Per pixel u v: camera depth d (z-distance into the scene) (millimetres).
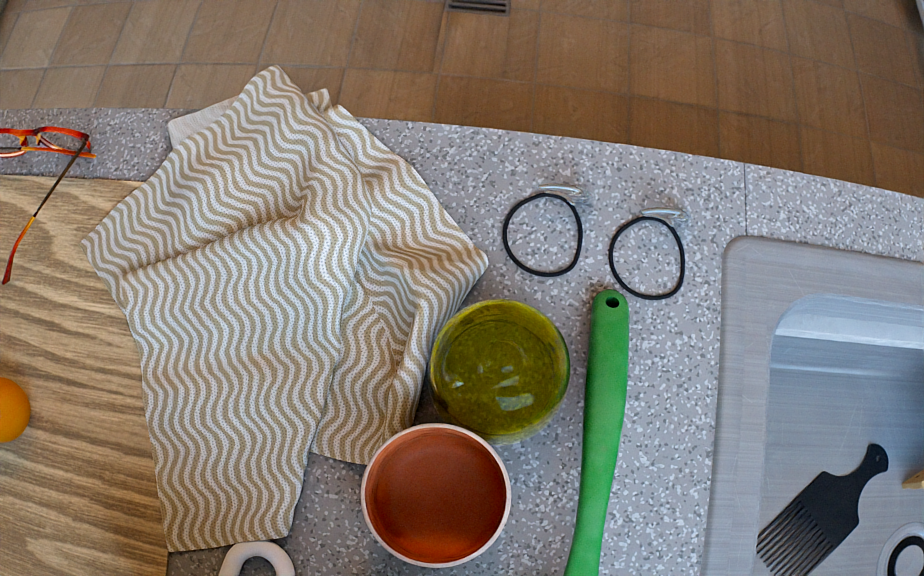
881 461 624
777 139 1533
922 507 612
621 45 1601
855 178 1507
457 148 536
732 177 528
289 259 477
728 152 1523
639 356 492
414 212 519
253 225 512
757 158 1520
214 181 515
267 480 465
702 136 1534
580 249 511
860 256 506
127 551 452
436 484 469
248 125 535
